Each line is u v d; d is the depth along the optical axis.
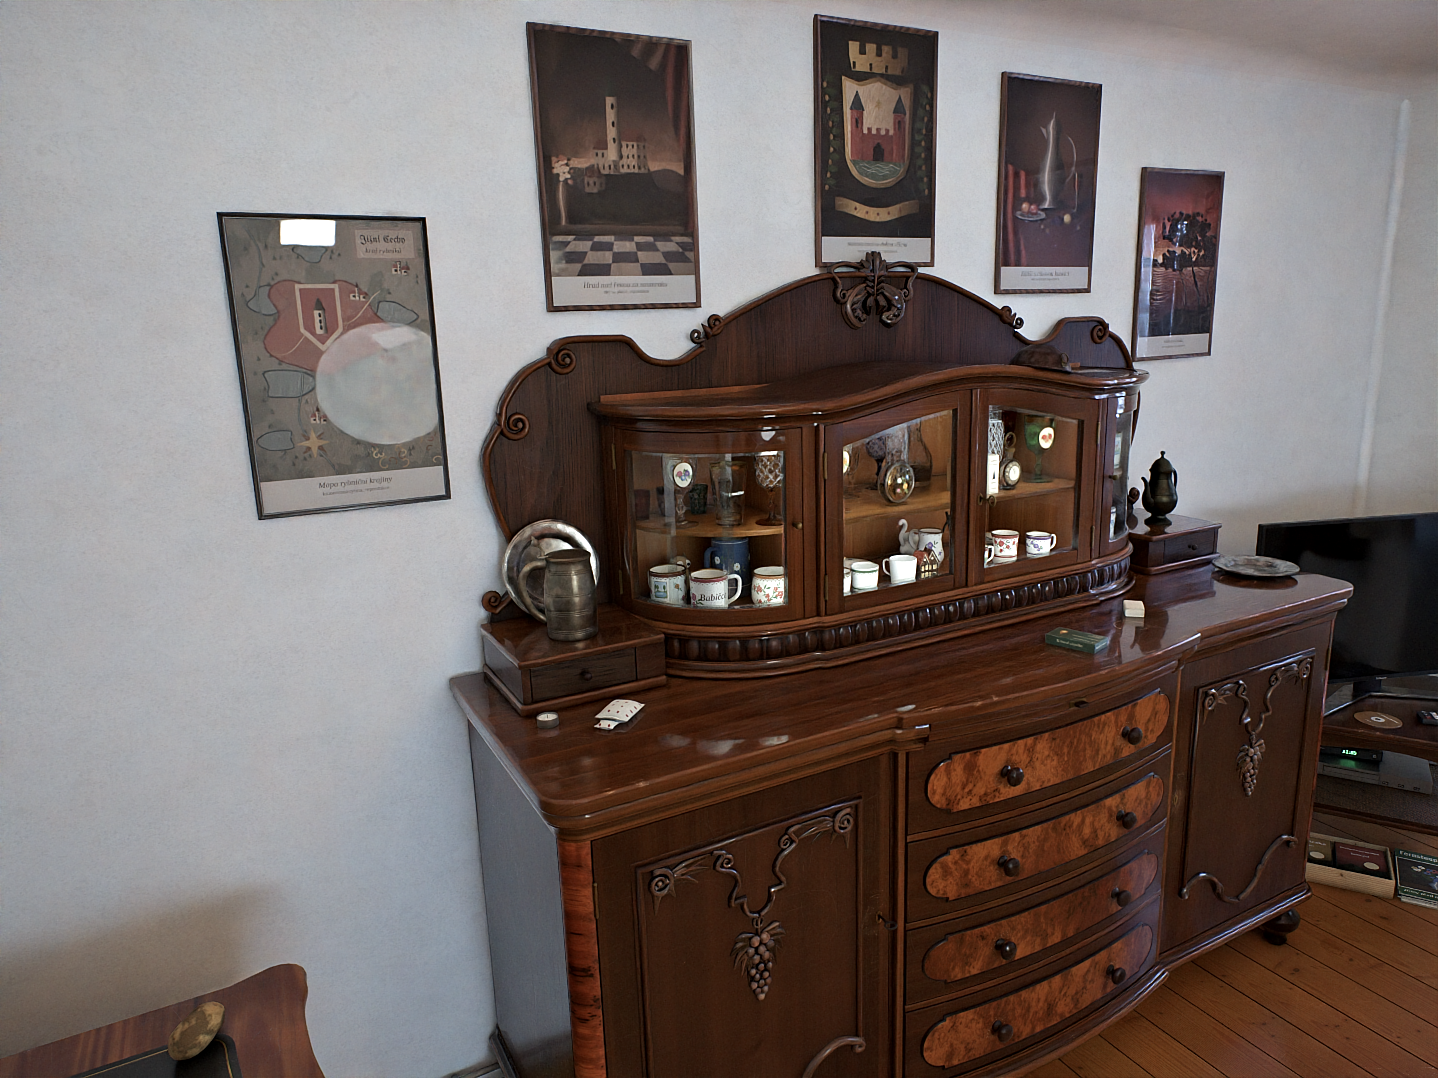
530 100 1.886
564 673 1.813
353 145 1.750
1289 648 2.394
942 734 1.800
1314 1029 2.389
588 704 1.835
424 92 1.791
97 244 1.594
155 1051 1.382
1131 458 2.926
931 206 2.381
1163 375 2.928
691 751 1.623
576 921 1.552
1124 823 2.055
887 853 1.849
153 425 1.679
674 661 1.975
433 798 2.048
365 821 1.986
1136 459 2.938
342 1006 2.033
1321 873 2.973
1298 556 2.818
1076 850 2.025
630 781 1.525
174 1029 1.425
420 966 2.102
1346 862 3.005
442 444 1.910
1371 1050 2.317
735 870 1.665
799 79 2.158
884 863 1.850
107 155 1.579
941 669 1.958
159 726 1.768
